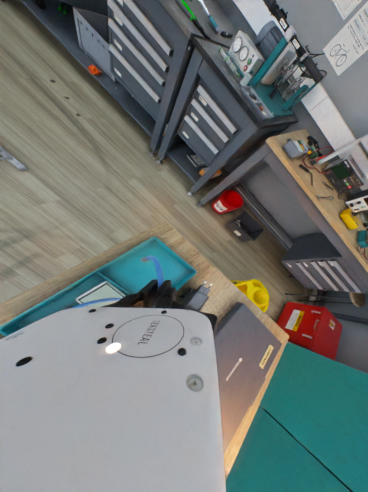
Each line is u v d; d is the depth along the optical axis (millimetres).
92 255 1048
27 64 1169
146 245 349
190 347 59
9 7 1215
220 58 783
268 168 1530
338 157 1181
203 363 52
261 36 810
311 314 1531
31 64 1182
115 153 1322
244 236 1671
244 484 770
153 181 1429
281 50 721
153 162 1485
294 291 2016
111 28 919
